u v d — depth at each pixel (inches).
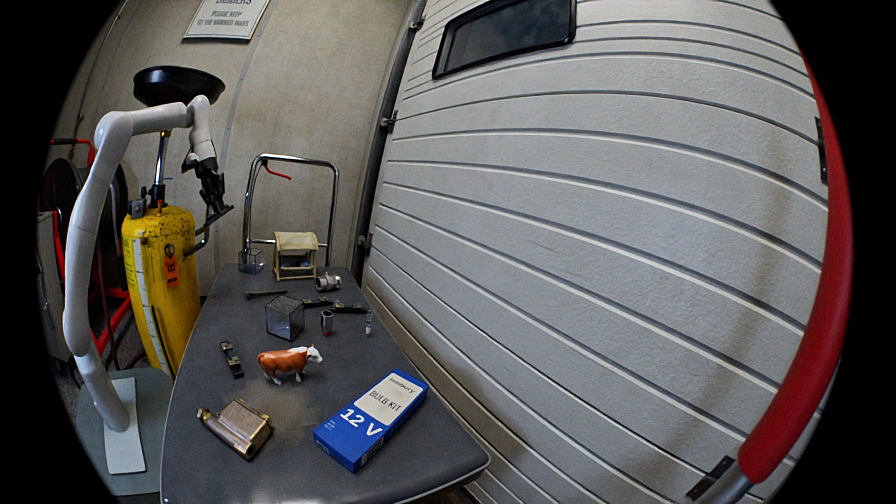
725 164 8.63
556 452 17.20
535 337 20.67
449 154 30.74
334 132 55.58
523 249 22.17
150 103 12.11
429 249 33.36
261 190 49.42
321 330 24.83
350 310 29.83
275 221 53.68
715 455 6.25
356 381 19.32
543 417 19.13
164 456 4.78
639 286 14.09
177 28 18.15
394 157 42.74
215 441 8.48
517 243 22.70
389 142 44.79
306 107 49.26
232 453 8.48
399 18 52.01
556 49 18.19
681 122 10.81
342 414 13.94
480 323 25.89
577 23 15.78
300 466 10.15
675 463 8.73
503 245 23.97
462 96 29.02
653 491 9.14
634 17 11.18
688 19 7.21
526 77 21.33
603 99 15.51
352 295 34.74
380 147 47.63
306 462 10.60
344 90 52.96
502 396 22.89
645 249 13.85
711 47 6.71
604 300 16.28
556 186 19.57
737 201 8.19
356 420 13.83
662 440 10.35
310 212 58.50
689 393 9.82
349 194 63.20
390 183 43.57
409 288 37.01
